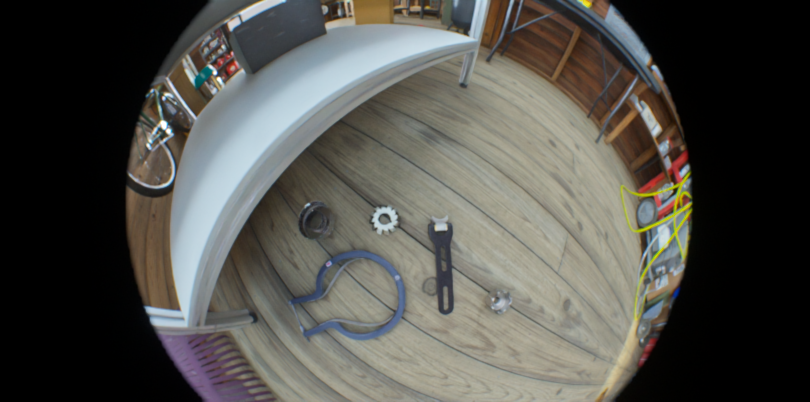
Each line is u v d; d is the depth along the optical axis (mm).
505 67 753
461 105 501
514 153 427
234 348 158
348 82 175
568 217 352
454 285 295
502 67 742
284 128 143
